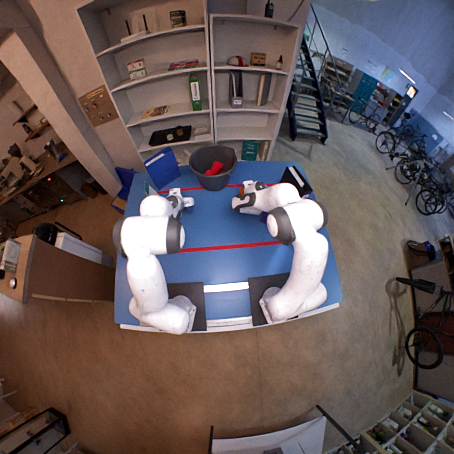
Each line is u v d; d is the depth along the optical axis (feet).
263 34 1.777
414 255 5.045
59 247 2.882
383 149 9.656
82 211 6.483
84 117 3.045
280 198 1.566
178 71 2.267
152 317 1.542
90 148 3.779
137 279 1.099
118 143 4.552
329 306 2.822
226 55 2.389
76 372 3.357
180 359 4.245
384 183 7.564
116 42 1.412
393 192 7.312
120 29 1.150
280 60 2.151
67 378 3.072
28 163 3.503
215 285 2.921
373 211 6.551
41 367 2.848
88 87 2.223
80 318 4.469
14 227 5.842
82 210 6.508
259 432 2.881
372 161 8.430
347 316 4.650
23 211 5.390
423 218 6.603
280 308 1.608
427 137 8.827
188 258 3.253
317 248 1.219
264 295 2.763
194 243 3.379
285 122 9.342
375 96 10.058
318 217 1.364
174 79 2.929
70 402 2.478
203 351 4.391
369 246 5.763
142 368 3.989
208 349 4.423
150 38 1.635
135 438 2.364
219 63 2.484
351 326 4.468
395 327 4.061
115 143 4.508
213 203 3.763
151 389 3.656
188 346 4.445
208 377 4.008
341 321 4.599
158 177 3.570
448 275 2.344
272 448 2.068
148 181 4.073
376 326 4.288
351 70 8.078
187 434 2.819
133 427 2.657
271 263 3.214
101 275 4.458
